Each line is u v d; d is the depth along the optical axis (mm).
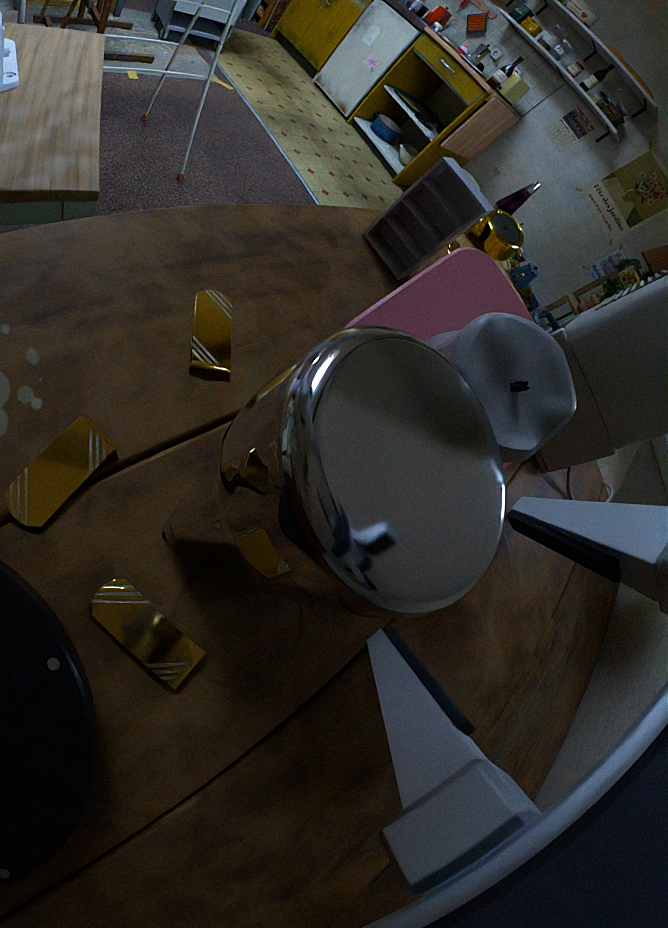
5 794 71
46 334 151
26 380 142
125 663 133
